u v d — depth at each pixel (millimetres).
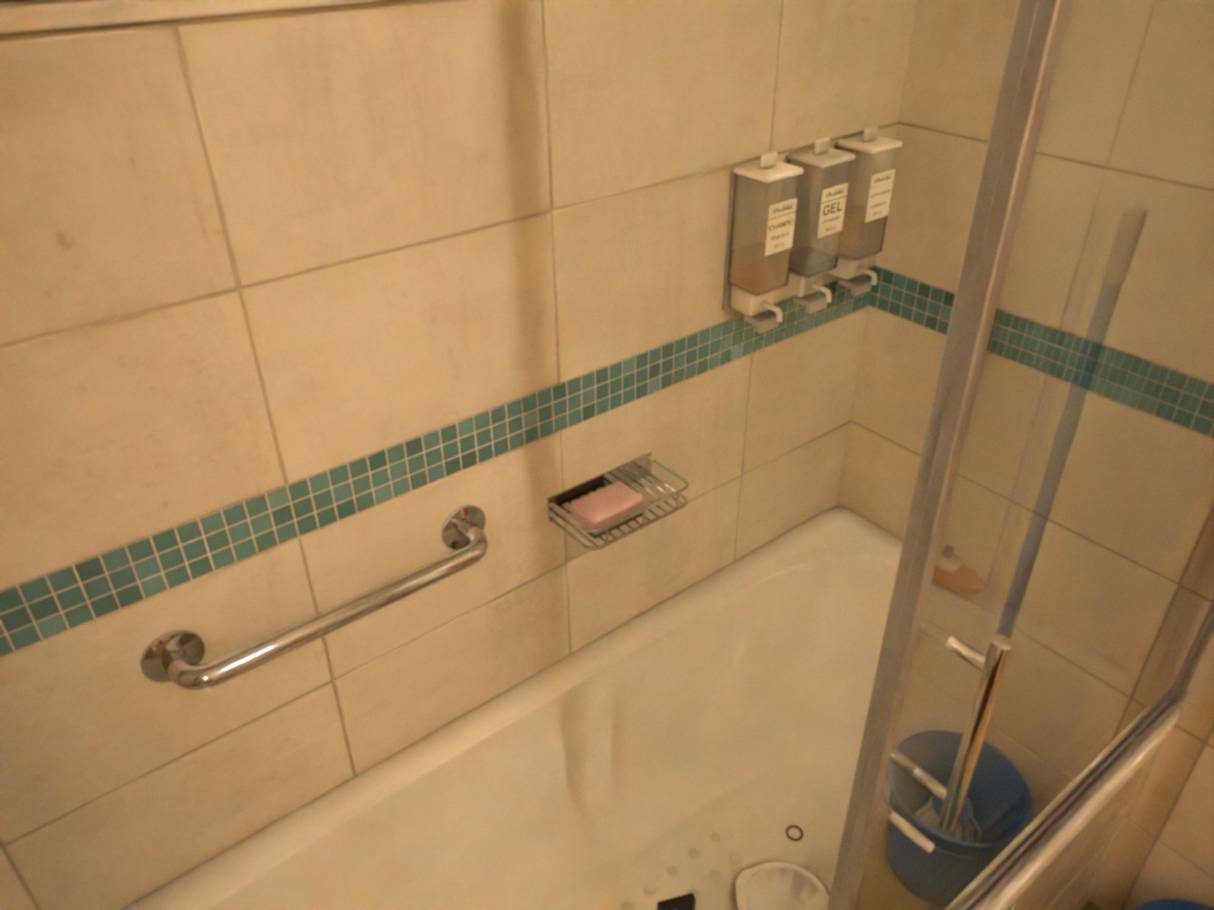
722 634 1751
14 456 901
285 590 1168
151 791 1170
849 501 1944
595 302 1290
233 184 920
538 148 1125
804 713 1946
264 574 1138
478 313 1173
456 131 1047
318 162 964
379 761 1411
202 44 852
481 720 1473
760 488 1759
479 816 1507
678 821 1798
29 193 817
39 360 878
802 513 1898
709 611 1702
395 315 1098
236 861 1271
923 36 1462
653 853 1742
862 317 1730
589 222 1223
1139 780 1569
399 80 981
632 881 1695
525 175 1130
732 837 1769
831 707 1941
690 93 1240
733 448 1648
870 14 1394
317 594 1202
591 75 1129
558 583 1500
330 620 1139
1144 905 1540
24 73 779
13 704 1008
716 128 1296
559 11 1065
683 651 1698
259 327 999
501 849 1573
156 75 839
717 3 1204
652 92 1199
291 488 1110
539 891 1650
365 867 1383
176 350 954
